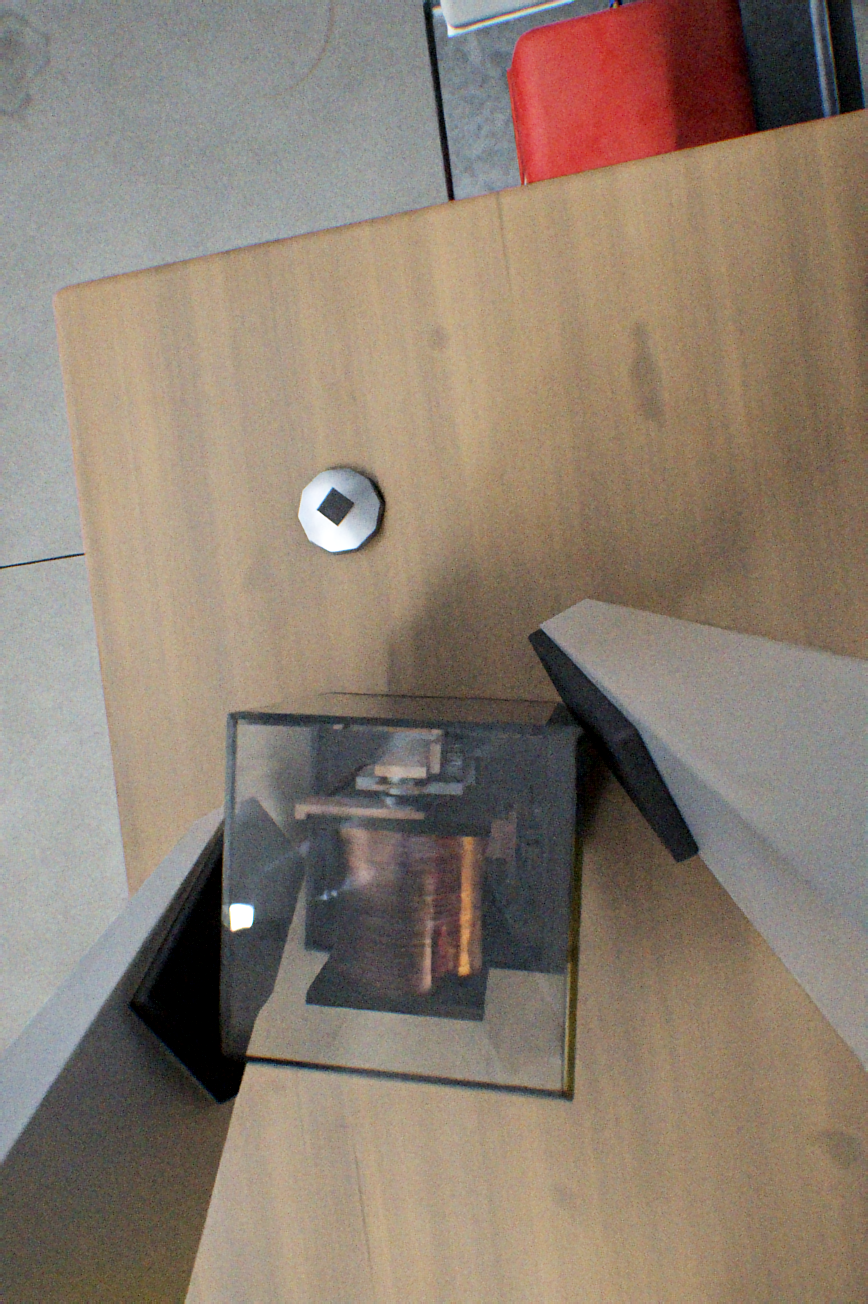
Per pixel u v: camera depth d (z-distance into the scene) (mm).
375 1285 85
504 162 653
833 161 76
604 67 580
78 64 1029
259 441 86
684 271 79
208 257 87
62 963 1056
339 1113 86
